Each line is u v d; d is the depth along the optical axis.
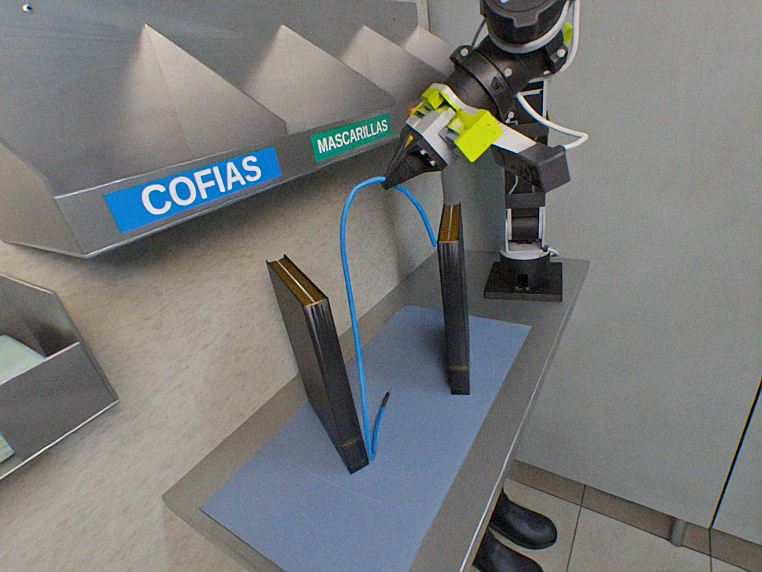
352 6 0.666
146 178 0.277
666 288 0.862
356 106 0.552
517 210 0.713
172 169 0.291
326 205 0.682
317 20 0.607
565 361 1.077
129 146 0.417
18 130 0.344
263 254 0.584
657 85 0.718
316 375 0.449
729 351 0.853
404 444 0.509
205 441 0.545
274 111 0.563
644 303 0.900
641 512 1.258
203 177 0.311
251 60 0.522
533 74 0.362
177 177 0.295
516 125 0.619
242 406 0.589
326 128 0.417
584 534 1.227
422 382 0.605
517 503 1.344
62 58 0.362
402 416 0.551
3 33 0.329
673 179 0.768
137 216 0.275
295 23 0.573
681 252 0.816
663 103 0.725
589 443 1.159
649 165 0.778
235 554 0.422
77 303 0.400
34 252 0.366
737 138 0.693
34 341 0.373
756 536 1.013
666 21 0.674
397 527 0.416
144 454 0.477
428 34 0.835
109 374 0.433
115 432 0.446
